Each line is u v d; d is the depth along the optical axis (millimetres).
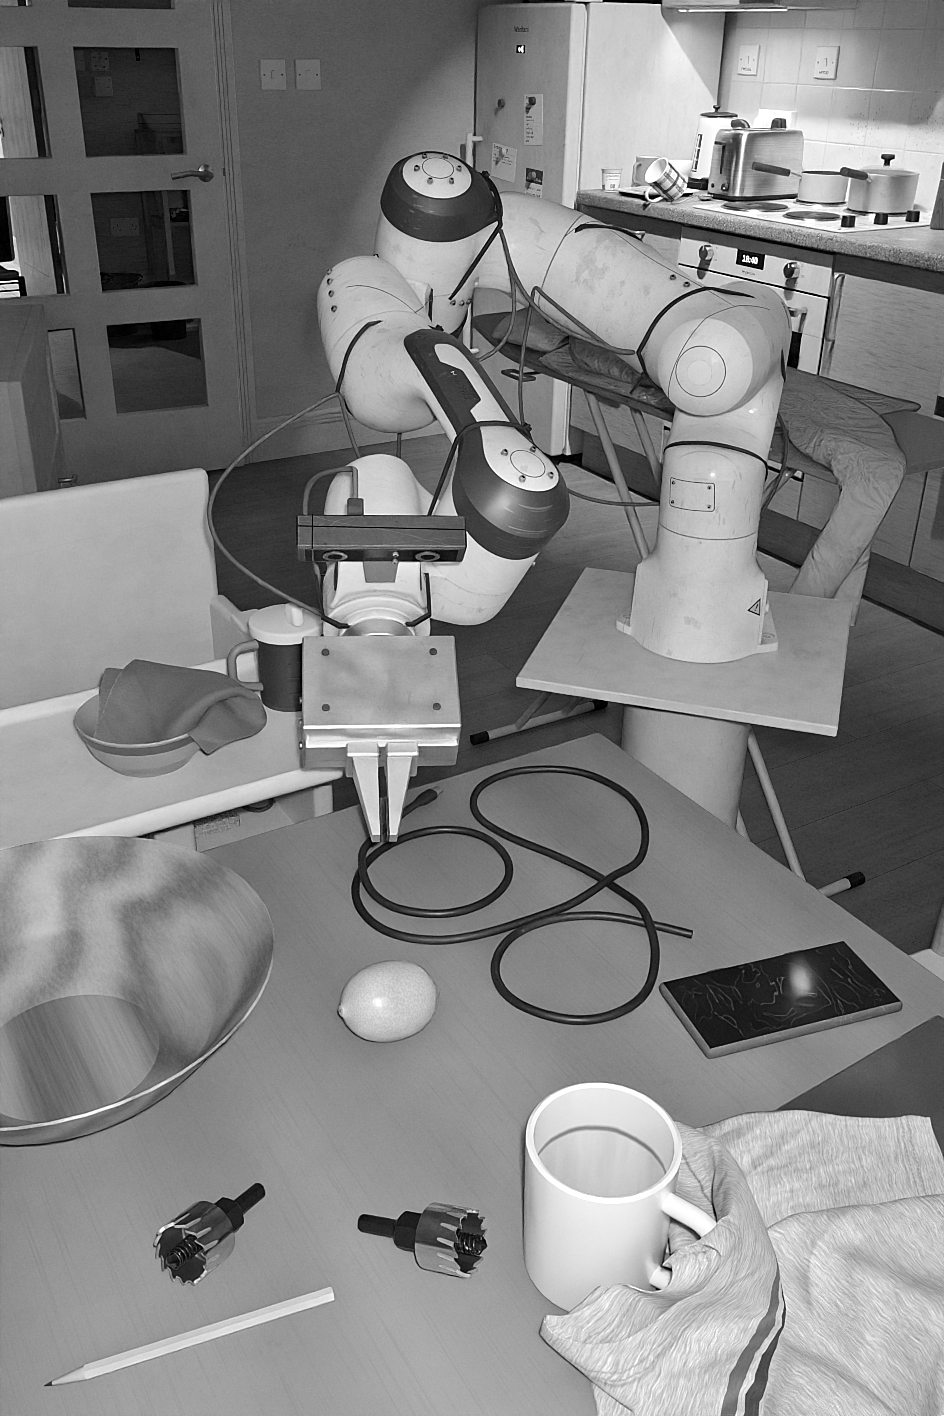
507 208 1291
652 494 4133
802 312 3284
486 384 1098
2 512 1338
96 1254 703
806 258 3252
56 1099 796
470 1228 703
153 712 1161
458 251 1246
